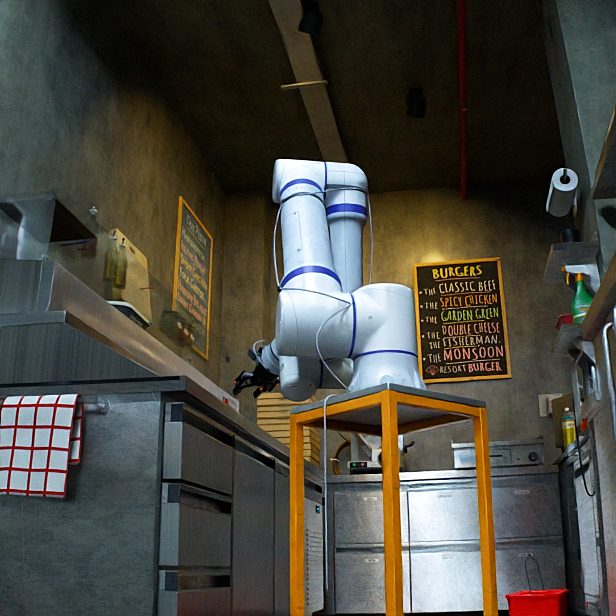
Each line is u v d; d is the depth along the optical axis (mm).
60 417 1818
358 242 2178
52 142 2814
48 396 1857
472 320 4784
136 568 1743
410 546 3775
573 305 2516
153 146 3885
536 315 4726
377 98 4153
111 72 3391
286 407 4486
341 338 1728
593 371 1461
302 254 1887
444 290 4886
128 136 3561
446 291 4881
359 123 4395
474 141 4580
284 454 2925
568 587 3693
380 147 4652
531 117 4317
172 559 1753
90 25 3180
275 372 2214
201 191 4659
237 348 4799
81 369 1945
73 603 1741
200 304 4462
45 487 1760
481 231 4985
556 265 2691
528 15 3471
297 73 3758
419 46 3716
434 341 4786
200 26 3554
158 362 2865
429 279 4930
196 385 1951
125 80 3552
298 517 1678
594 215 2586
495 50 3735
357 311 1736
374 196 5219
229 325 4862
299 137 4536
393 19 3522
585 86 2740
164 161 4037
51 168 2799
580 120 2697
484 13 3468
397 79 3984
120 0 3353
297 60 3657
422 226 5077
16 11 2561
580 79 2754
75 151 3004
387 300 1756
